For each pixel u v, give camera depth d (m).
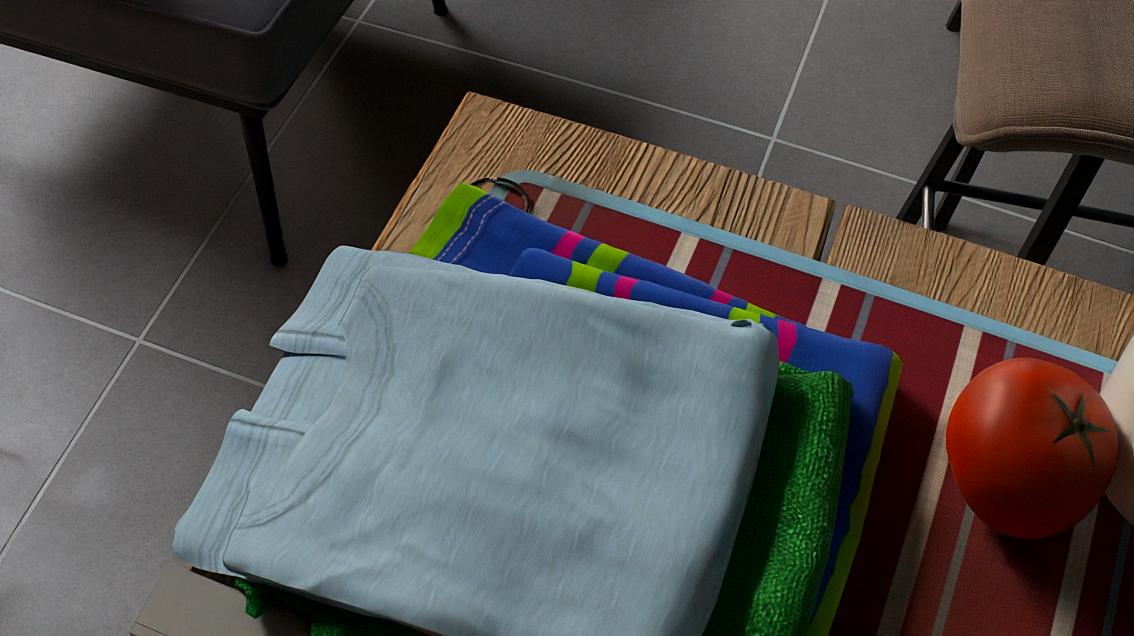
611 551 0.479
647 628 0.461
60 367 1.651
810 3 2.092
